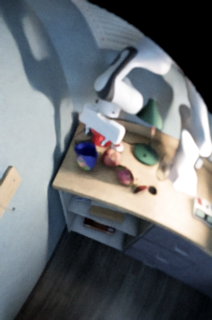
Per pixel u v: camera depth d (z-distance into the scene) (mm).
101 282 1144
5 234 620
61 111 635
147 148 508
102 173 625
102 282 1140
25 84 394
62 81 549
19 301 1163
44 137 594
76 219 1361
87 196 639
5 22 202
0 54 275
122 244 1073
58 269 1382
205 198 264
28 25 250
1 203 494
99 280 1160
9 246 681
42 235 972
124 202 533
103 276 1155
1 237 605
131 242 829
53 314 1234
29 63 360
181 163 309
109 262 1172
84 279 1231
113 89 258
